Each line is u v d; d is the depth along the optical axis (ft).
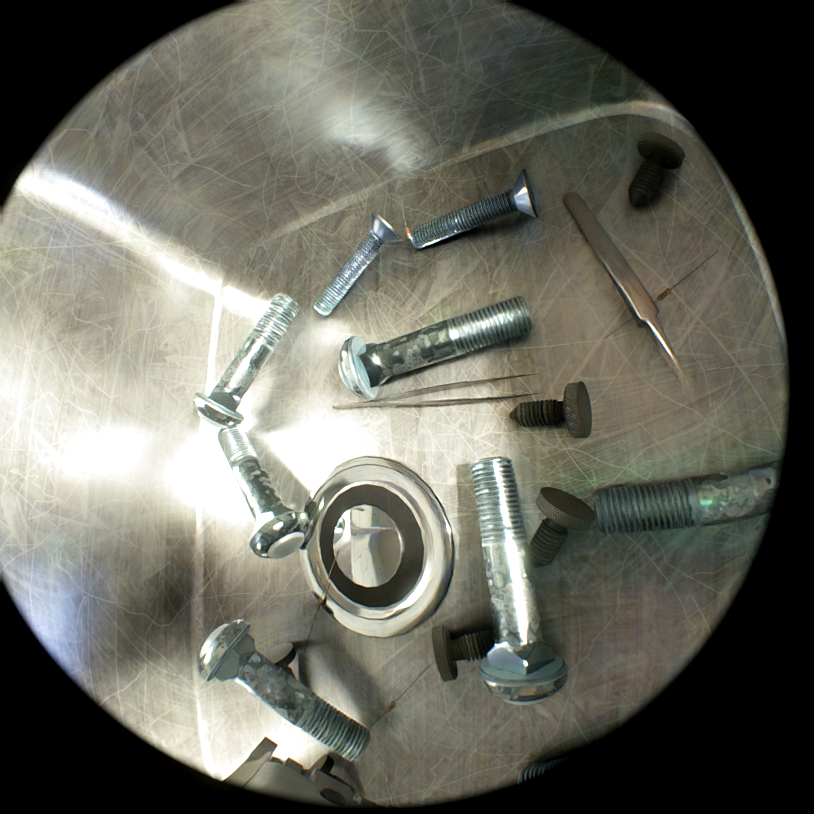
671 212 0.468
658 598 0.396
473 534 0.524
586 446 0.475
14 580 0.482
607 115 0.536
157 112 0.562
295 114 0.589
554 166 0.569
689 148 0.460
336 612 0.600
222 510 0.785
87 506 0.621
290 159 0.682
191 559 0.780
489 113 0.580
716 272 0.427
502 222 0.597
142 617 0.664
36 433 0.566
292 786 0.172
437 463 0.572
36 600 0.507
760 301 0.391
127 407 0.716
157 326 0.795
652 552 0.411
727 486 0.337
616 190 0.513
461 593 0.515
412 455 0.595
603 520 0.402
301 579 0.652
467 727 0.466
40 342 0.588
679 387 0.432
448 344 0.534
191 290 0.881
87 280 0.671
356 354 0.579
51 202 0.606
